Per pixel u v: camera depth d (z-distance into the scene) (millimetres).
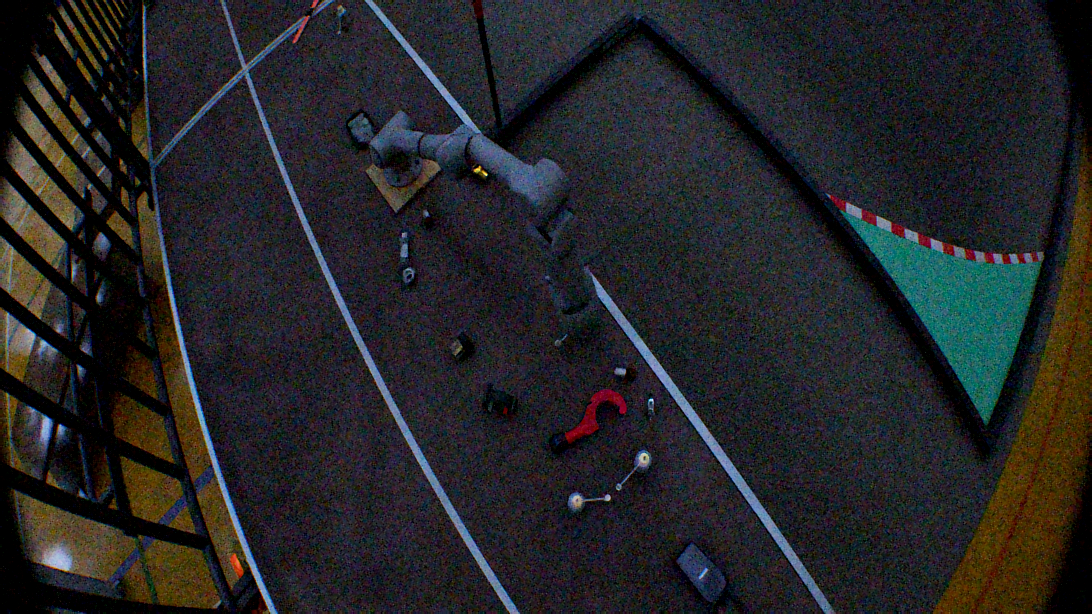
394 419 1082
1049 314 1787
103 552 1730
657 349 1927
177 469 905
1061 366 1684
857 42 2448
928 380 1777
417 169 1269
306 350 1151
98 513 563
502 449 1047
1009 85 2360
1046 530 1427
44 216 686
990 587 1419
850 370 1832
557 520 992
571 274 910
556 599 939
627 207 2138
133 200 1234
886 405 1767
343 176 1313
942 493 1608
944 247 1968
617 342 1106
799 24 2495
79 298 756
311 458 1062
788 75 2357
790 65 2381
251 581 1488
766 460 1753
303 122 1403
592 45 2374
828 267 1986
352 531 1004
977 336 1804
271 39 1582
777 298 1958
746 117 2181
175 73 1627
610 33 2398
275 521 1015
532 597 943
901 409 1753
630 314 1981
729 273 2008
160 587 1685
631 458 1023
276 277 1226
